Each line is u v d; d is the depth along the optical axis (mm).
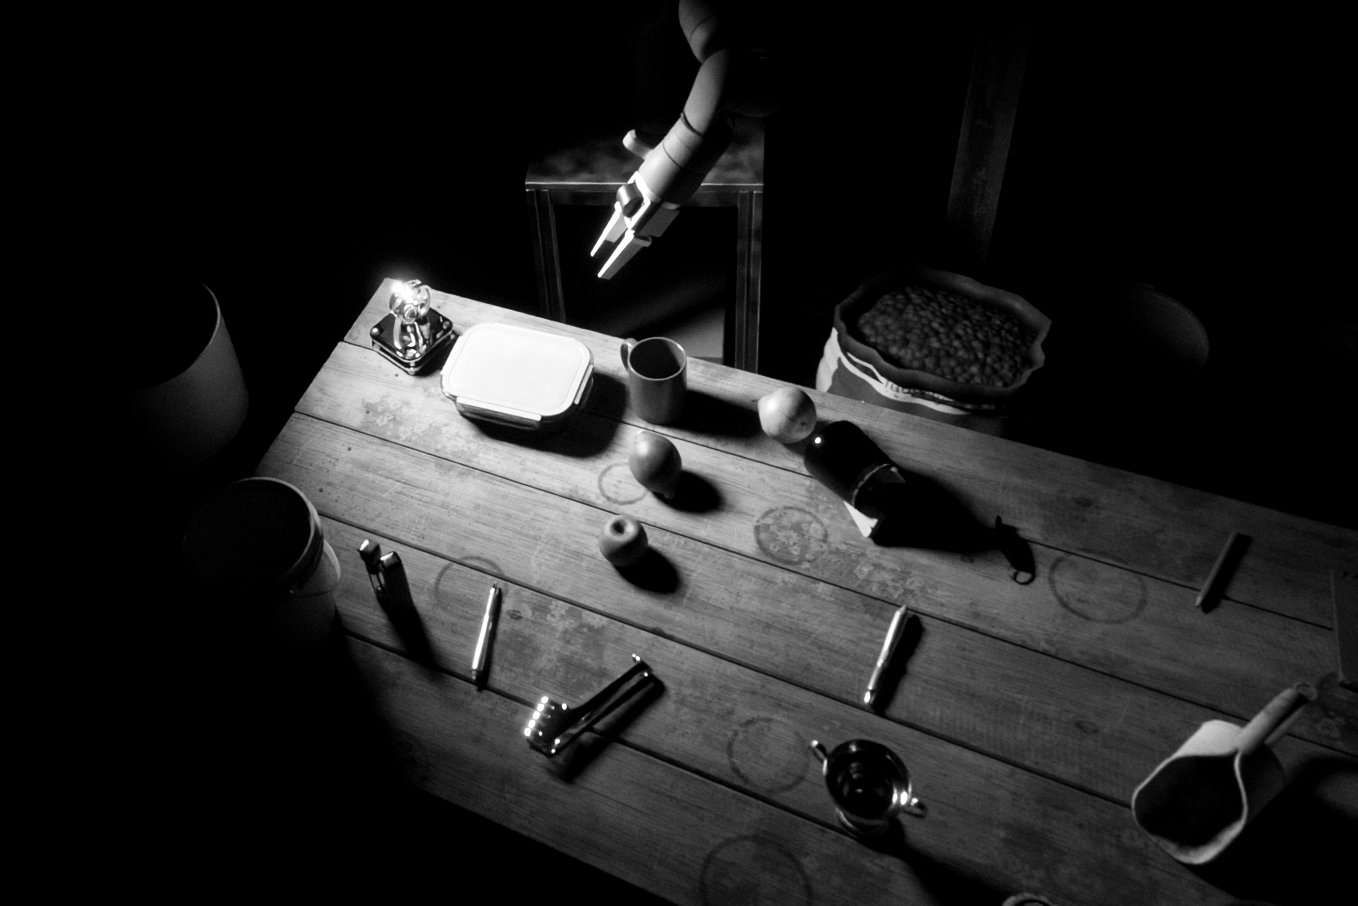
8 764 2682
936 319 2487
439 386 2133
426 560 1918
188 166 3665
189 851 2507
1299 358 2884
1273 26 3578
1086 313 2810
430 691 1782
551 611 1835
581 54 2662
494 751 1715
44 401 3326
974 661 1707
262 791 2135
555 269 2571
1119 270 3108
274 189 3740
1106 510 1823
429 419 2091
